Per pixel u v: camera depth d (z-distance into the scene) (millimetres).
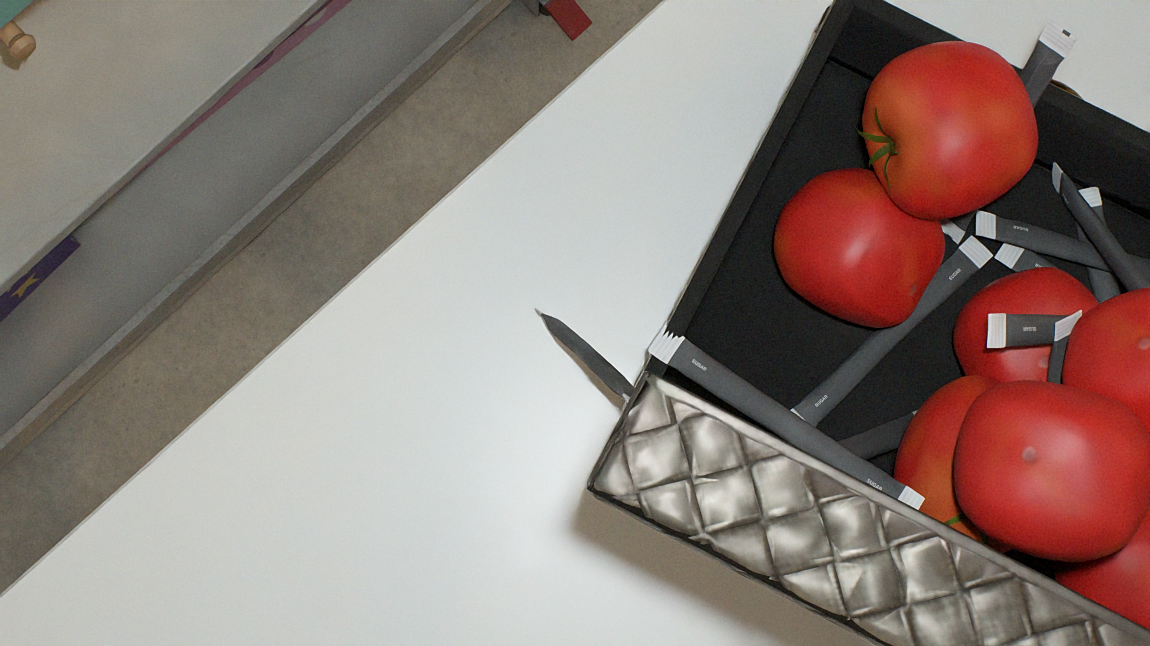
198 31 967
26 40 796
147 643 641
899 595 391
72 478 1380
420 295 657
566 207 662
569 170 663
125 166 958
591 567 645
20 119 961
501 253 659
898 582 391
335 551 646
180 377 1389
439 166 1411
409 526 647
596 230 660
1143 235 651
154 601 643
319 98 1270
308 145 1265
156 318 1242
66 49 966
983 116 554
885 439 609
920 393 643
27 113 962
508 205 662
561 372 654
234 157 1264
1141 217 654
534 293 657
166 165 1263
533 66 1421
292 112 1268
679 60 669
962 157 553
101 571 645
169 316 1395
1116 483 491
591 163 664
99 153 959
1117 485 491
